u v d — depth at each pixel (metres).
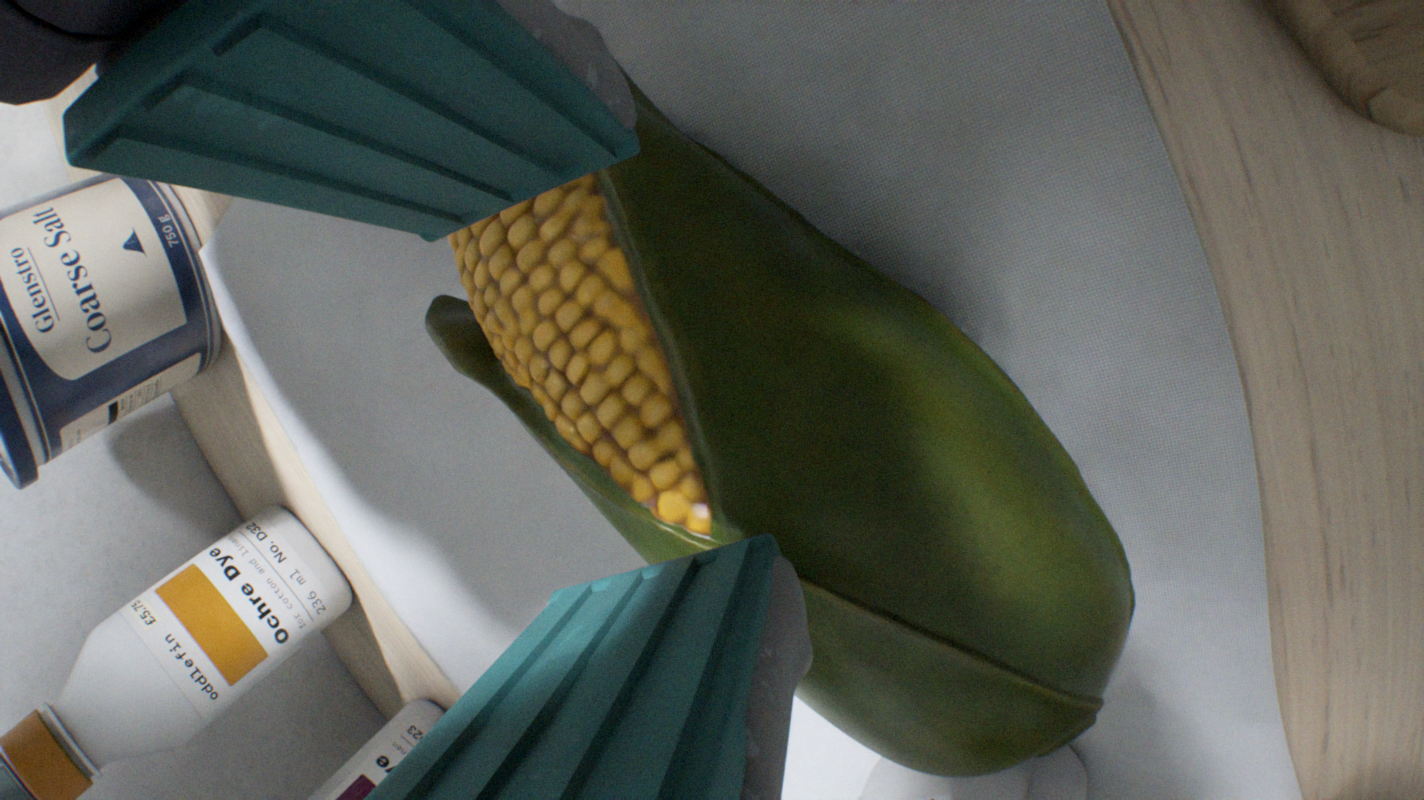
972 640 0.089
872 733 0.100
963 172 0.113
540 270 0.098
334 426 0.247
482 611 0.256
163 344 0.237
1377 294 0.087
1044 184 0.107
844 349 0.094
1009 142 0.107
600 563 0.207
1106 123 0.098
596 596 0.070
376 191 0.055
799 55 0.116
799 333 0.093
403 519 0.253
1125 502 0.124
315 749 0.350
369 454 0.243
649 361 0.093
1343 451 0.100
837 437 0.090
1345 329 0.092
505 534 0.224
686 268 0.094
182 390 0.316
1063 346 0.118
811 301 0.096
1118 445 0.120
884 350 0.096
